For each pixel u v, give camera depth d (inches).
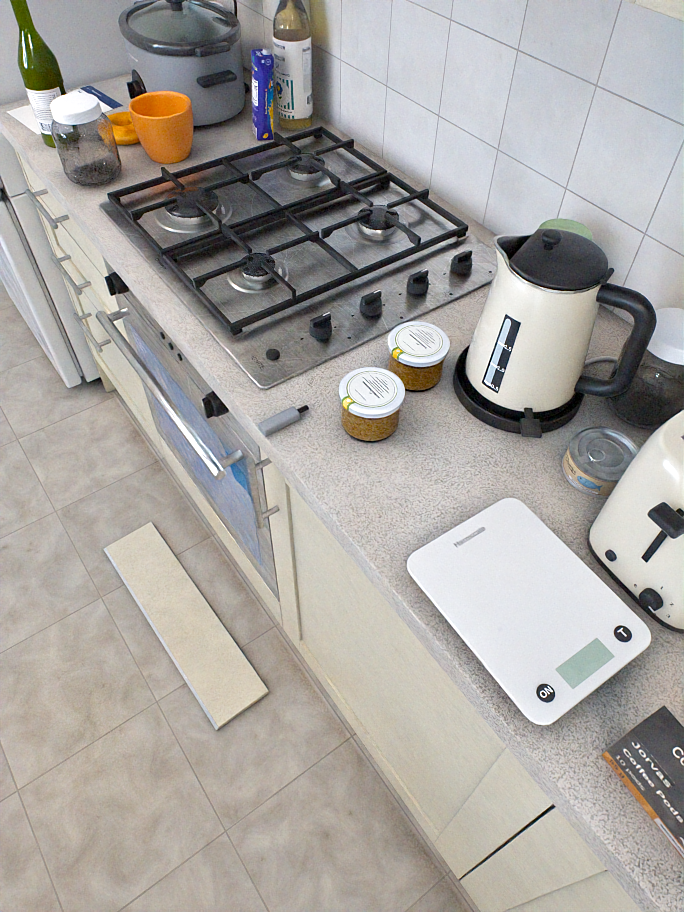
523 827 31.44
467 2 39.64
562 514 31.48
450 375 37.38
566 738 25.01
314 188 49.57
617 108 34.90
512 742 25.51
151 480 76.83
